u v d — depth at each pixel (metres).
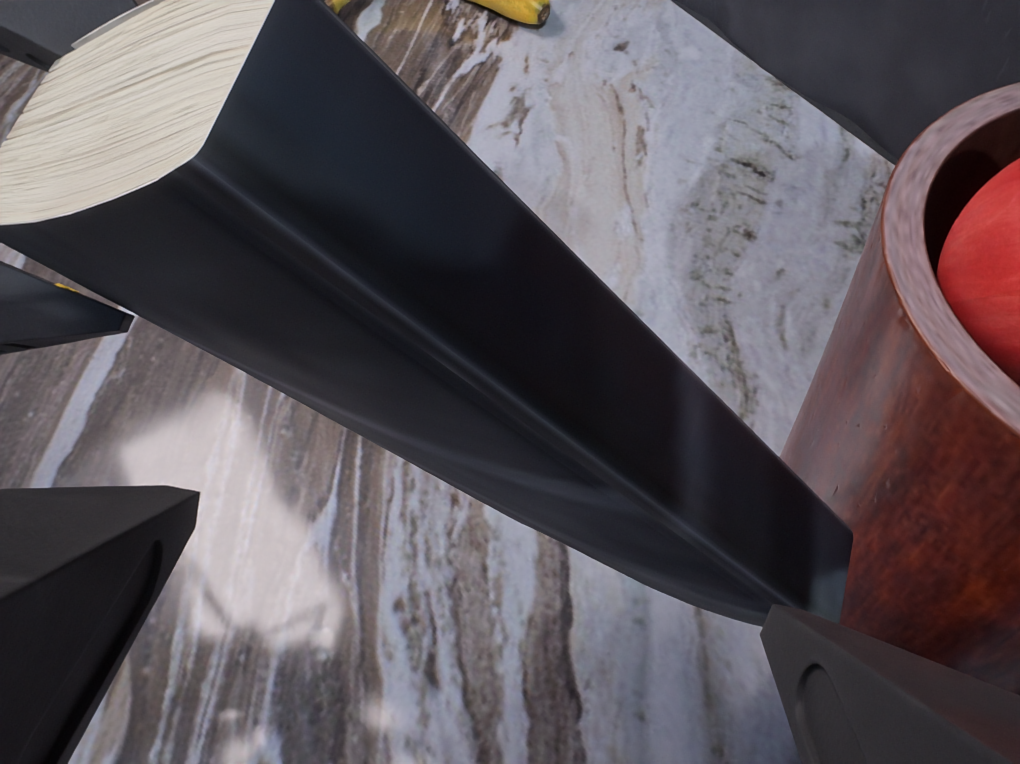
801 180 0.507
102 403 0.439
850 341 0.265
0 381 0.450
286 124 0.090
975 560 0.240
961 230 0.223
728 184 0.508
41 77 0.607
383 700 0.345
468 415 0.127
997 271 0.207
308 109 0.092
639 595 0.365
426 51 0.602
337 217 0.094
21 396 0.444
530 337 0.118
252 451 0.417
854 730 0.085
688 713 0.336
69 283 0.489
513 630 0.359
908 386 0.229
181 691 0.352
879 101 0.507
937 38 0.450
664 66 0.577
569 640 0.355
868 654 0.091
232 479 0.408
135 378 0.447
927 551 0.255
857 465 0.271
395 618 0.365
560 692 0.343
